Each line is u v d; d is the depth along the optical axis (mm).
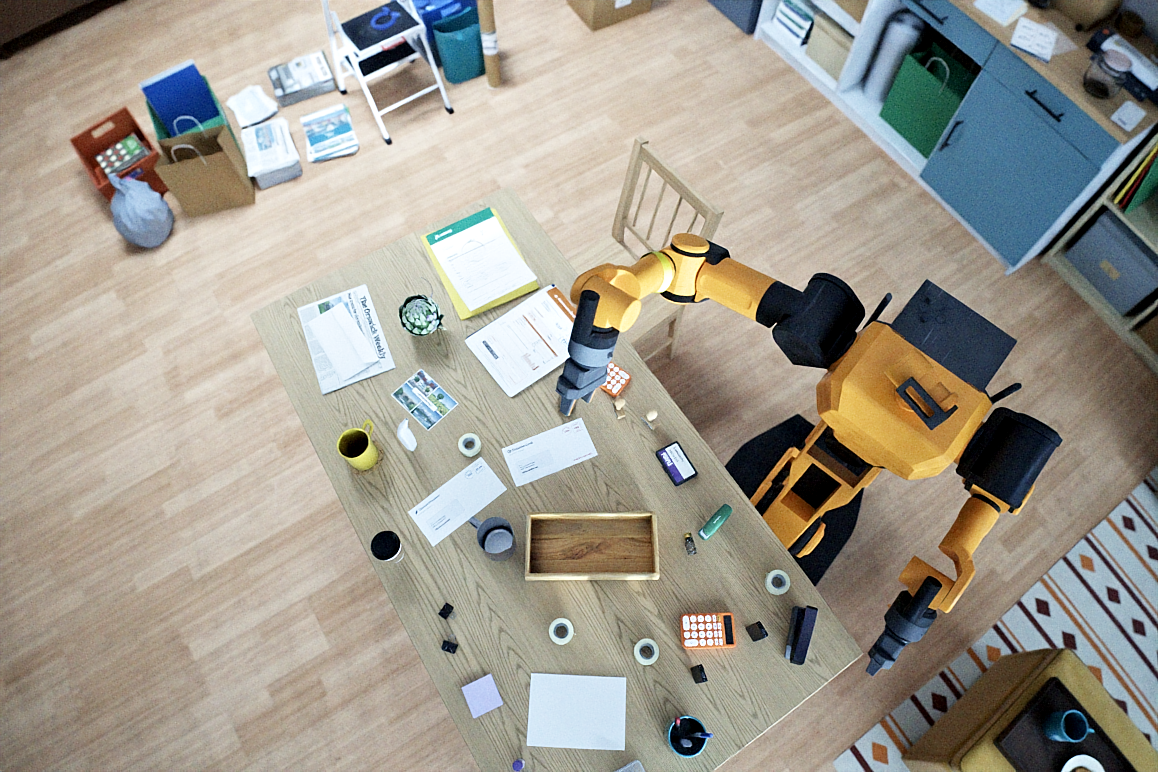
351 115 3252
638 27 3542
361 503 1681
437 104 3284
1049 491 2467
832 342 1286
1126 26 2327
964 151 2743
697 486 1708
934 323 1235
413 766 2068
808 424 2396
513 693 1498
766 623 1567
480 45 3189
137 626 2228
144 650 2195
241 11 3613
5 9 3237
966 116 2649
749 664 1528
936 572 1402
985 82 2496
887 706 2151
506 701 1491
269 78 3256
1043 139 2403
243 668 2182
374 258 1997
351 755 2077
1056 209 2498
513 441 1755
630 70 3397
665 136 3205
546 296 1936
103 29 3580
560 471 1721
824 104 3314
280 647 2215
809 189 3076
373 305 1928
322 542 2370
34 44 3548
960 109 2657
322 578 2316
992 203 2749
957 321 1231
